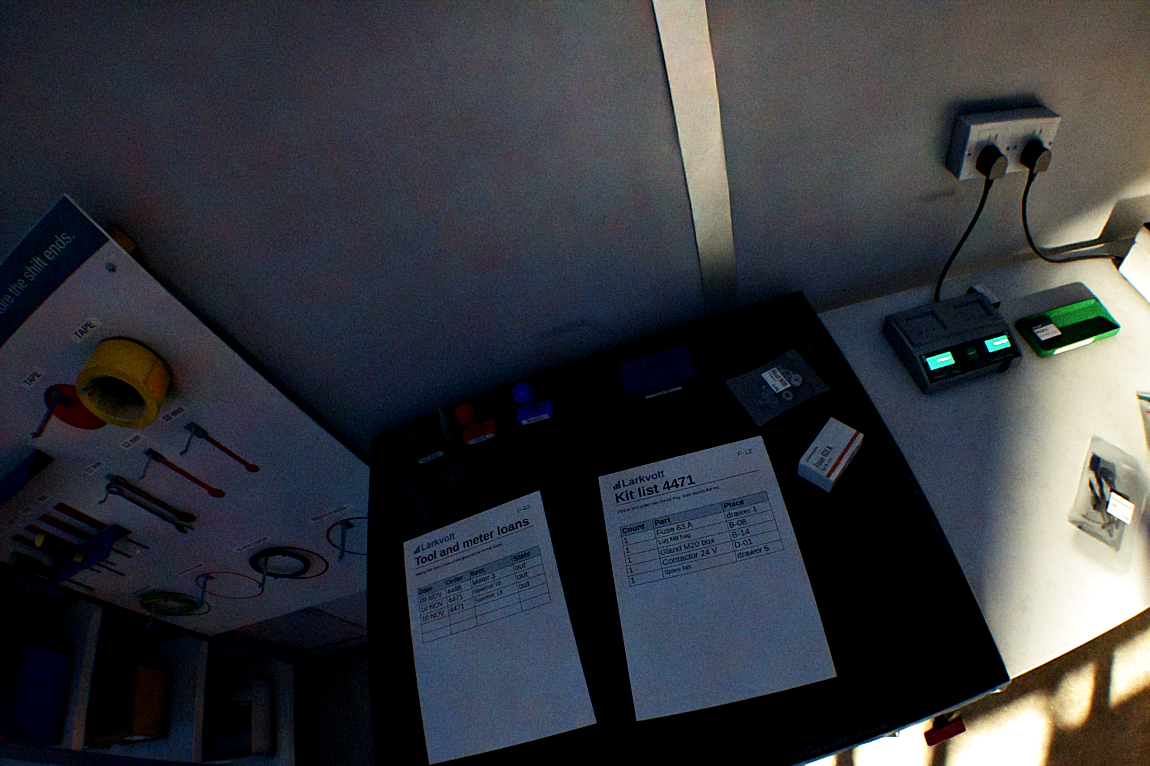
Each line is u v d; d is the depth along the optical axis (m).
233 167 0.391
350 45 0.337
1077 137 0.529
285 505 0.823
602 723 0.503
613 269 0.646
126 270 0.390
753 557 0.547
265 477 0.745
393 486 0.717
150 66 0.279
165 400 0.550
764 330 0.691
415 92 0.395
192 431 0.603
